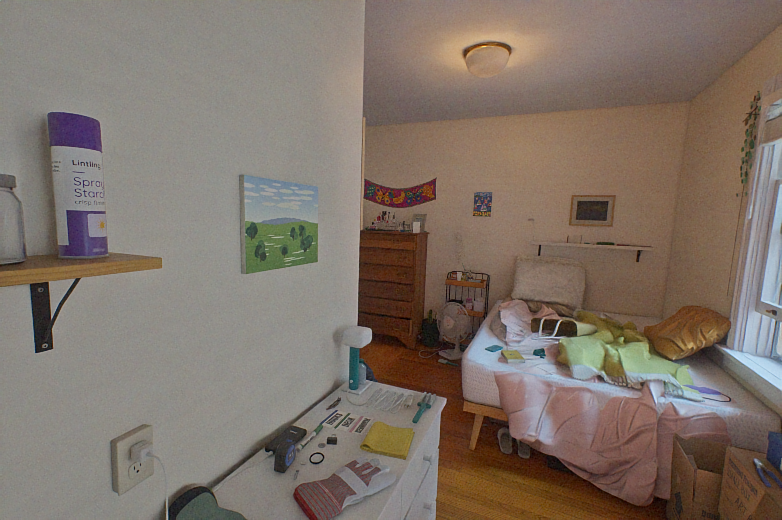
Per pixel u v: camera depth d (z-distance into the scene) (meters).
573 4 2.006
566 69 2.841
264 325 1.167
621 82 3.072
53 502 0.689
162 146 0.821
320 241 1.421
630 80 3.026
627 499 2.019
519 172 4.108
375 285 4.402
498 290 4.320
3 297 0.602
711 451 1.898
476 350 2.608
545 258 4.009
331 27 1.381
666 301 3.633
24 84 0.607
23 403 0.637
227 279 1.016
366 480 1.011
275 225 1.150
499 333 2.958
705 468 1.908
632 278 3.784
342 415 1.362
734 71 2.670
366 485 0.990
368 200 4.872
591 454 2.123
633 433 2.045
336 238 1.528
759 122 2.239
